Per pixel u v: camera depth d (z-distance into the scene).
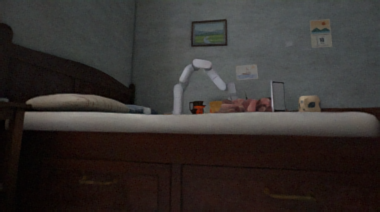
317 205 0.541
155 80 2.308
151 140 0.652
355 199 0.527
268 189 0.567
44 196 0.697
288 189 0.559
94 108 0.956
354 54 1.964
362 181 0.532
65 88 1.240
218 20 2.239
